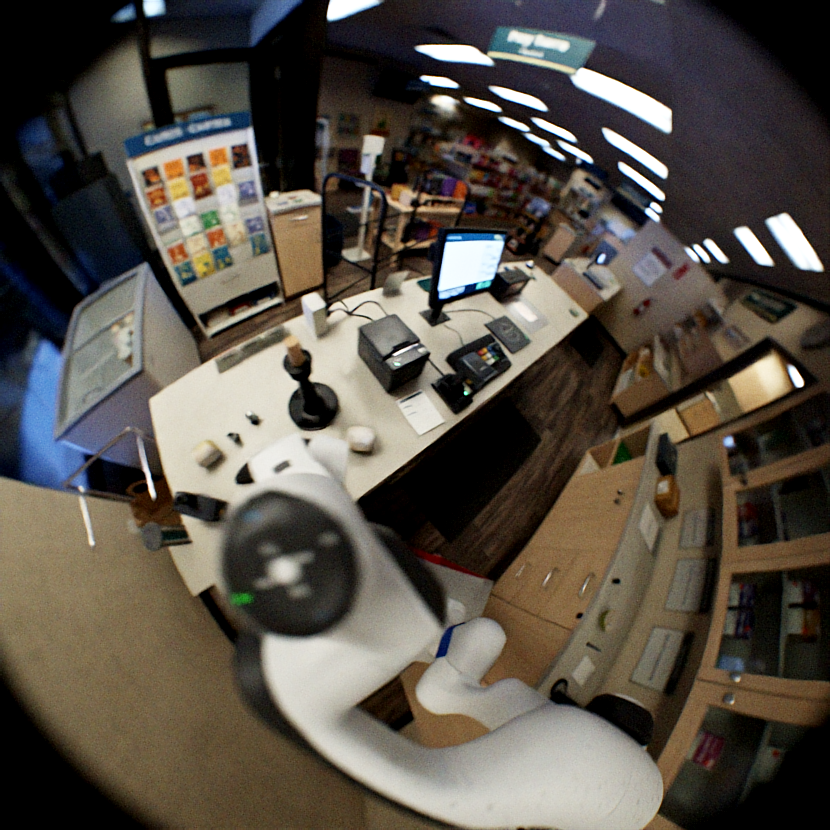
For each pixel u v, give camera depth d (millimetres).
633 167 1988
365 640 86
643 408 2268
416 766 56
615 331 3443
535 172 3852
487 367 649
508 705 198
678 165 952
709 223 1433
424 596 125
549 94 1252
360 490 606
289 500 87
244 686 60
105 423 470
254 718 389
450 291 713
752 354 964
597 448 1935
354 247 2514
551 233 6322
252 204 992
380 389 750
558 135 2942
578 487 1616
